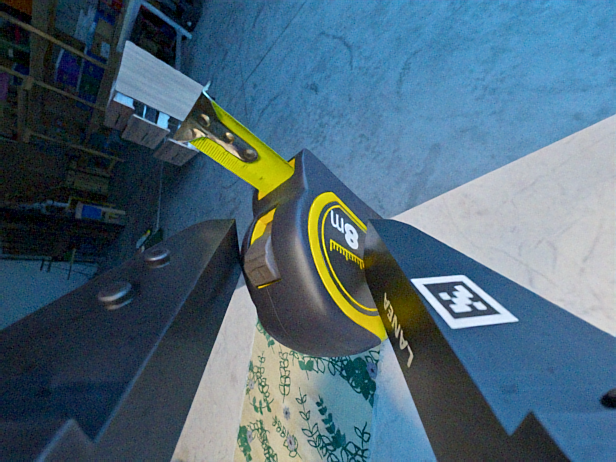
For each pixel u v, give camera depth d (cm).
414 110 100.6
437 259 6.9
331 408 24.3
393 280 6.9
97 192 733.3
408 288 5.9
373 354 22.3
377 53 119.2
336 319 7.6
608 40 65.4
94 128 551.9
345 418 23.1
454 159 86.8
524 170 17.2
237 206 188.2
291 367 28.8
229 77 244.3
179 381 5.0
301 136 148.8
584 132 15.5
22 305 492.4
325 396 25.0
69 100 568.2
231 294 8.8
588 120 65.4
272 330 8.7
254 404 32.1
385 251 7.6
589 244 14.6
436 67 97.2
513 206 17.3
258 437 30.6
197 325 5.9
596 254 14.3
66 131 636.2
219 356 40.1
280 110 169.9
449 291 5.6
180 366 5.1
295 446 26.5
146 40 407.4
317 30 156.2
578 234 14.9
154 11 334.7
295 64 166.9
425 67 100.5
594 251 14.4
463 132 86.3
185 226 257.1
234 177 199.9
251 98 203.3
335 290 8.0
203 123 9.1
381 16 121.5
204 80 297.7
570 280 14.8
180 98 230.6
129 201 498.7
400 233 8.3
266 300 8.4
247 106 205.9
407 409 19.7
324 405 24.9
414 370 5.6
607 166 14.6
